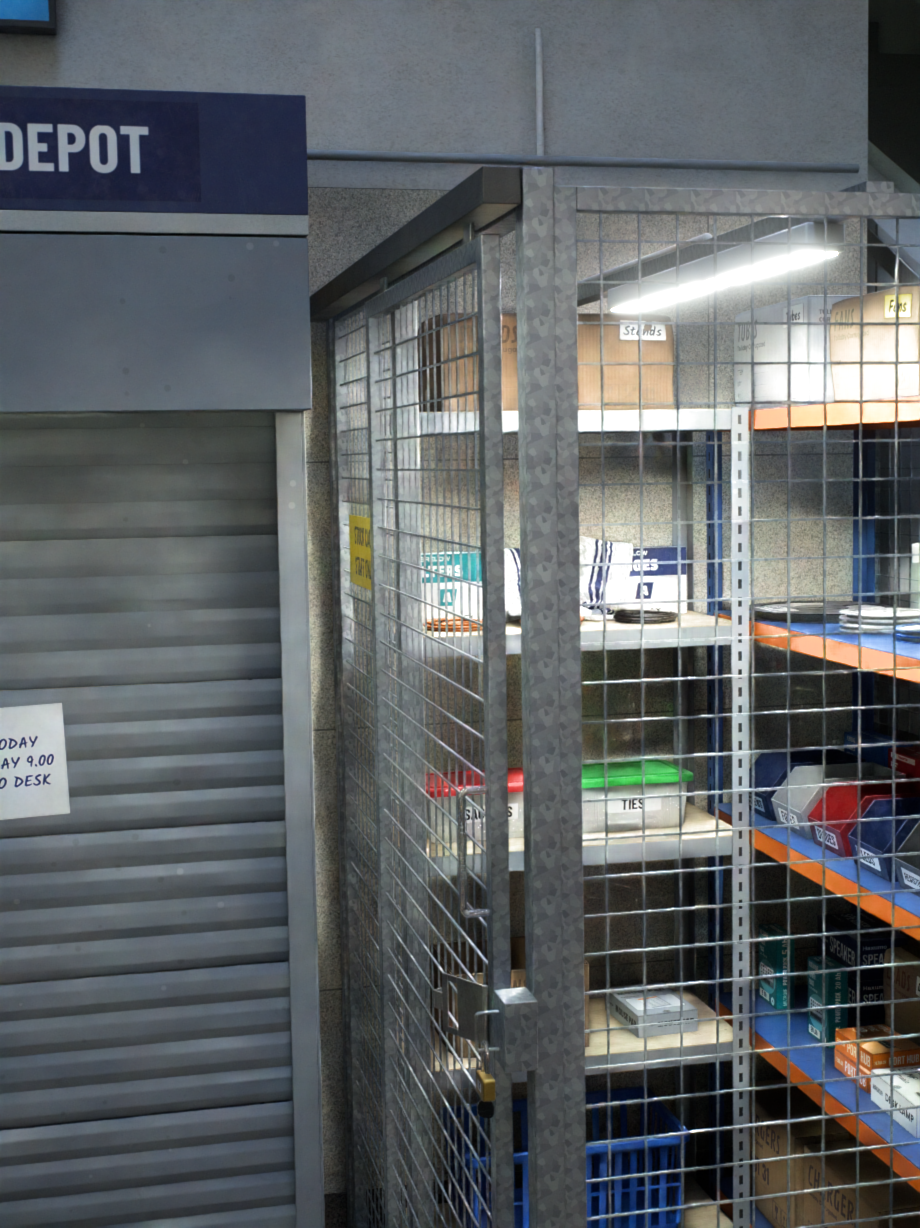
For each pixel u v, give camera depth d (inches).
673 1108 157.25
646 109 148.55
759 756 148.60
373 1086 150.34
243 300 115.95
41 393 113.39
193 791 124.65
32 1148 122.83
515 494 148.76
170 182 114.15
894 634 85.77
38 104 111.77
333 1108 149.66
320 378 143.94
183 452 122.86
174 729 123.72
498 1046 82.48
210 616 124.05
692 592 148.98
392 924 114.63
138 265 114.14
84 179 112.84
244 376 116.40
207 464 123.57
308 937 125.44
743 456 135.39
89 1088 123.97
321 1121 126.87
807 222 90.45
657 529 152.08
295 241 116.43
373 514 113.32
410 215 144.53
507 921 83.20
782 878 157.83
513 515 148.88
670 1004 143.30
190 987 124.86
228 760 124.88
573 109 147.04
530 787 81.24
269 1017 126.44
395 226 144.32
